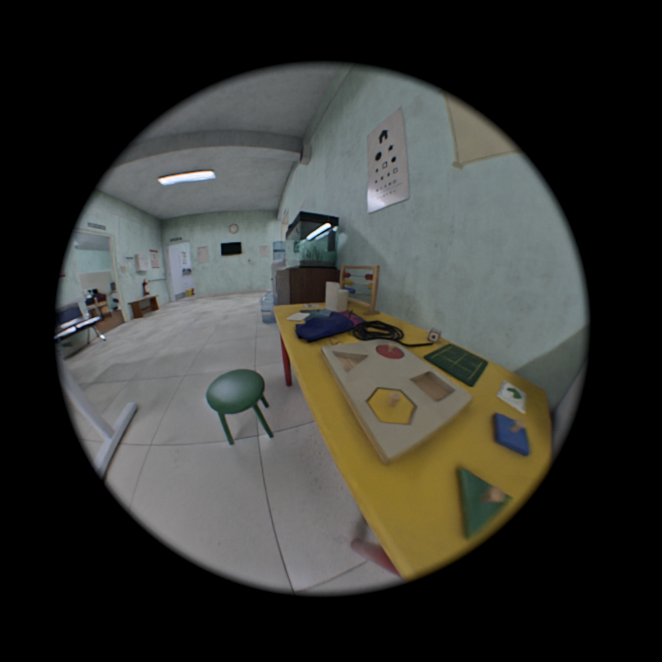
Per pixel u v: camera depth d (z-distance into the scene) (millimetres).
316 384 232
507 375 203
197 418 571
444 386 200
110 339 1127
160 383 718
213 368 988
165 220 2800
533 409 104
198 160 1243
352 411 182
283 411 714
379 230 627
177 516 159
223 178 1982
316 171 1124
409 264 521
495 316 263
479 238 259
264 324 1950
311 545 189
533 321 167
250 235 4290
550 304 124
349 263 923
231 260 4353
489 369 236
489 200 191
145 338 1315
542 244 112
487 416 133
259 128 986
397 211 500
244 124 856
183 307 3049
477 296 306
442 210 332
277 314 601
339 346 320
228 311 2586
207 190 2232
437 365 268
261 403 749
